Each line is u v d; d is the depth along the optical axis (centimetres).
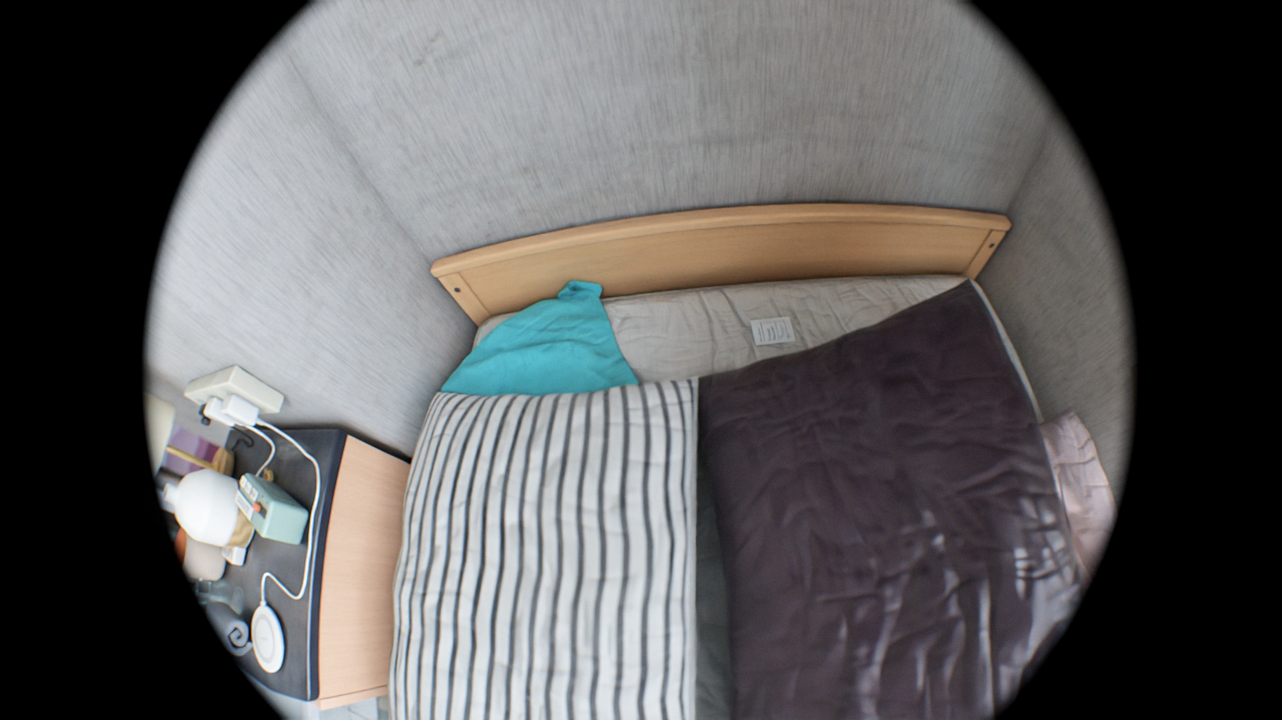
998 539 17.0
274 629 22.8
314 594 26.8
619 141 41.1
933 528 21.1
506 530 32.1
